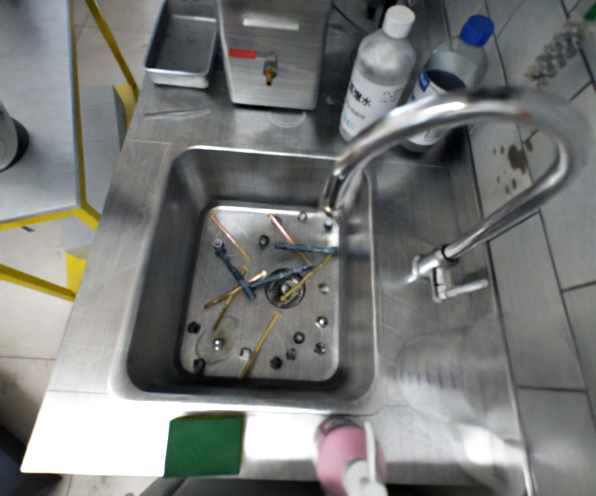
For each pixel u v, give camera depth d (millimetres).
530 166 399
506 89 190
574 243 331
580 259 323
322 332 652
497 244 451
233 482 595
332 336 650
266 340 638
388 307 487
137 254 488
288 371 619
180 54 644
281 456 406
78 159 689
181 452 375
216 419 390
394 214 547
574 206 334
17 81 729
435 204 561
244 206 735
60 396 411
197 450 377
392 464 411
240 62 519
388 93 474
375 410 432
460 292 404
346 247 698
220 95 615
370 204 551
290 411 424
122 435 401
